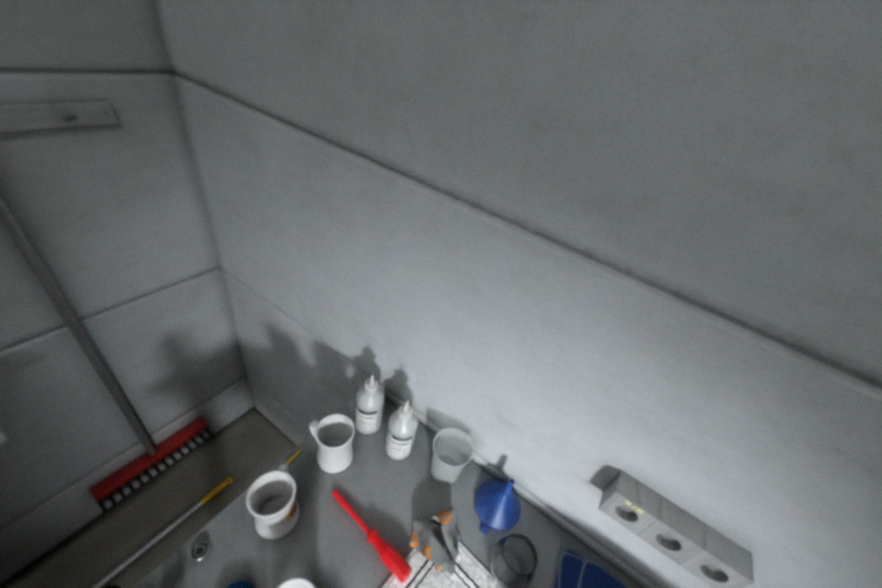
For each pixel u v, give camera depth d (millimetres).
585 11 425
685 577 725
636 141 452
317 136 765
